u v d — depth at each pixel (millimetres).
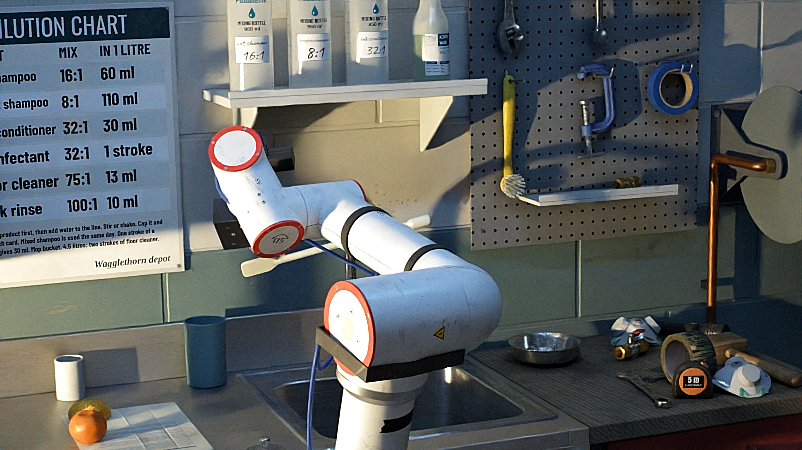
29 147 2860
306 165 3071
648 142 3316
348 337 1878
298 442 2629
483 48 3141
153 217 2968
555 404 2885
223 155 2246
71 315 2950
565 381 3032
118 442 2641
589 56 3231
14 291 2903
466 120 3183
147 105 2927
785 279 3535
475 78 3145
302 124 3054
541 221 3254
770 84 3434
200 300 3038
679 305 3445
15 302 2907
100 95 2892
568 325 3348
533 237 3254
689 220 3386
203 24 2949
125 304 2985
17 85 2833
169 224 2981
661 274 3412
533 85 3195
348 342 1880
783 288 3537
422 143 3137
